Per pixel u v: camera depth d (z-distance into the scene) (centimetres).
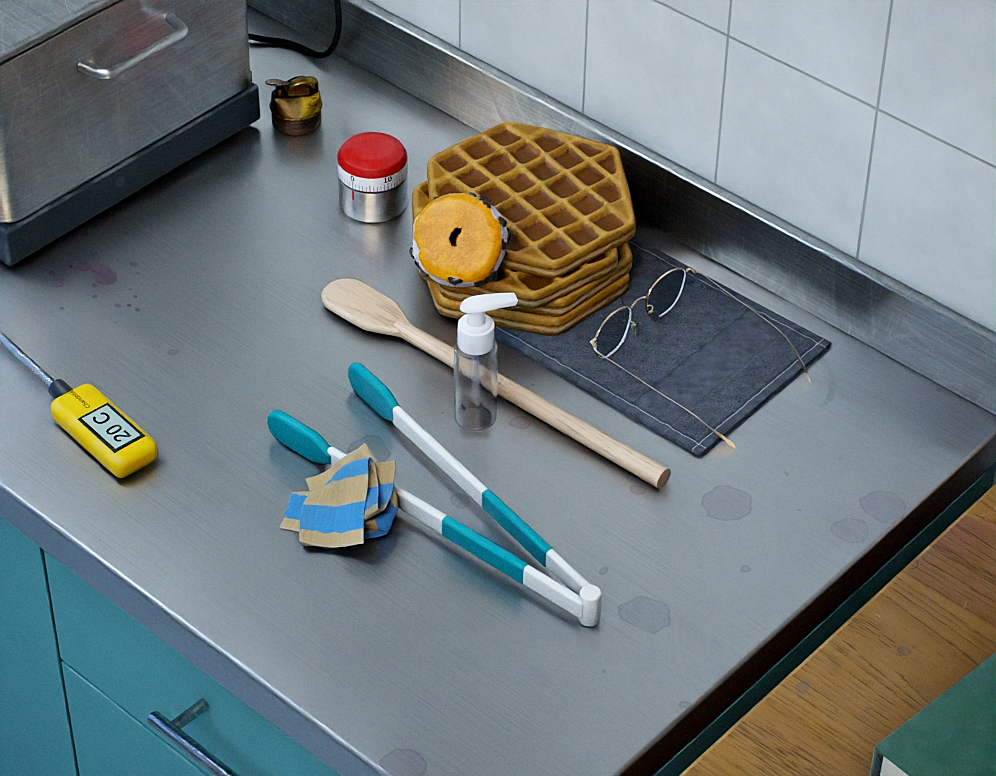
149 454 190.7
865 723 172.9
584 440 193.3
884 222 197.1
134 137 213.7
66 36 201.4
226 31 216.6
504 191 207.4
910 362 201.4
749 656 177.7
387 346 203.0
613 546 185.9
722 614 180.7
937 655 177.9
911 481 191.7
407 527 187.1
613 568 184.1
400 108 228.8
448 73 224.9
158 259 211.3
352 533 184.2
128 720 203.6
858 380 200.7
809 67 194.5
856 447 194.6
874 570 189.0
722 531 187.3
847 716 173.4
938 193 191.5
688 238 213.0
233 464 192.0
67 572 197.4
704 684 175.5
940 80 185.6
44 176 207.1
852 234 200.3
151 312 205.9
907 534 190.9
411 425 192.4
